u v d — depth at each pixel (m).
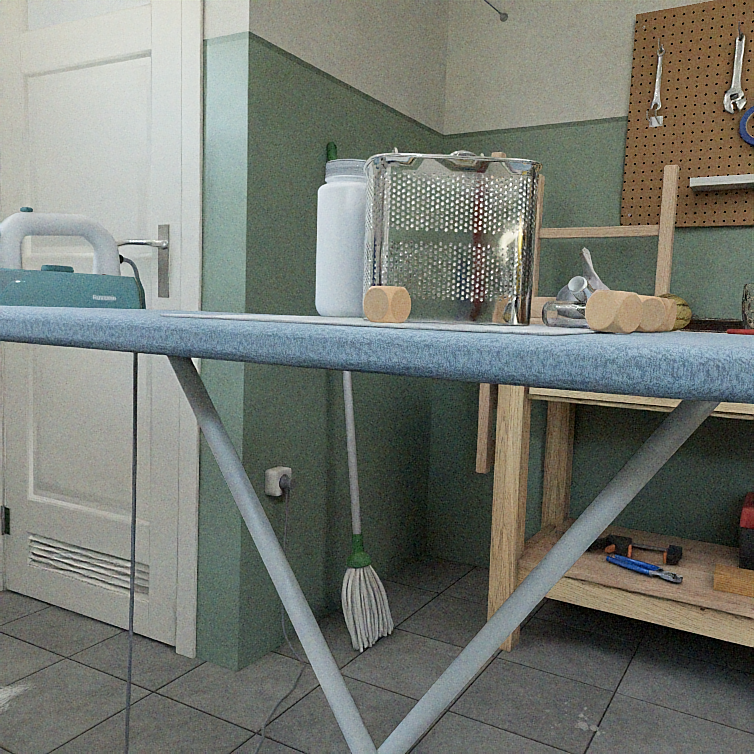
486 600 2.275
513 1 2.388
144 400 1.904
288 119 1.792
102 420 1.979
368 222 0.672
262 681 1.744
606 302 0.527
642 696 1.746
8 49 2.065
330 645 1.937
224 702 1.650
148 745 1.487
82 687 1.699
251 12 1.651
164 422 1.859
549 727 1.599
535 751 1.511
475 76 2.467
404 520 2.506
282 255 1.811
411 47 2.295
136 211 1.866
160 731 1.535
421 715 0.711
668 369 0.385
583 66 2.290
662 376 0.386
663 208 2.039
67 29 1.942
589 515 0.618
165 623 1.900
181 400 1.808
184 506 1.825
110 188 1.907
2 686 1.697
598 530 0.618
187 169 1.750
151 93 1.811
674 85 2.144
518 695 1.724
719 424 2.158
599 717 1.647
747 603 1.698
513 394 1.886
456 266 0.649
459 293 0.651
